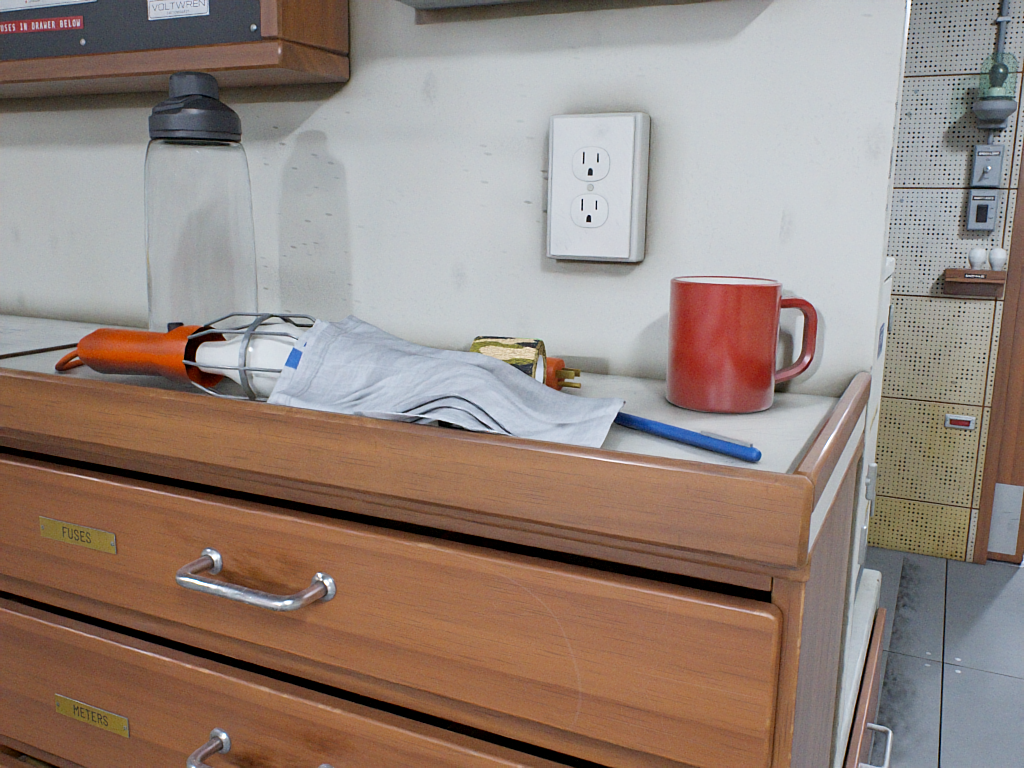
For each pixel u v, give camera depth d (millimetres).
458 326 893
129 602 715
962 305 2605
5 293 1173
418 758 615
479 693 584
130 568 707
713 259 775
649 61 771
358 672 626
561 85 807
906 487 2751
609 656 539
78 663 754
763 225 753
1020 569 2663
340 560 615
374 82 888
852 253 727
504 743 781
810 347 707
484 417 536
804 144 729
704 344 672
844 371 744
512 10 815
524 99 824
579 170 781
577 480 490
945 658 2124
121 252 1072
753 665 501
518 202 844
